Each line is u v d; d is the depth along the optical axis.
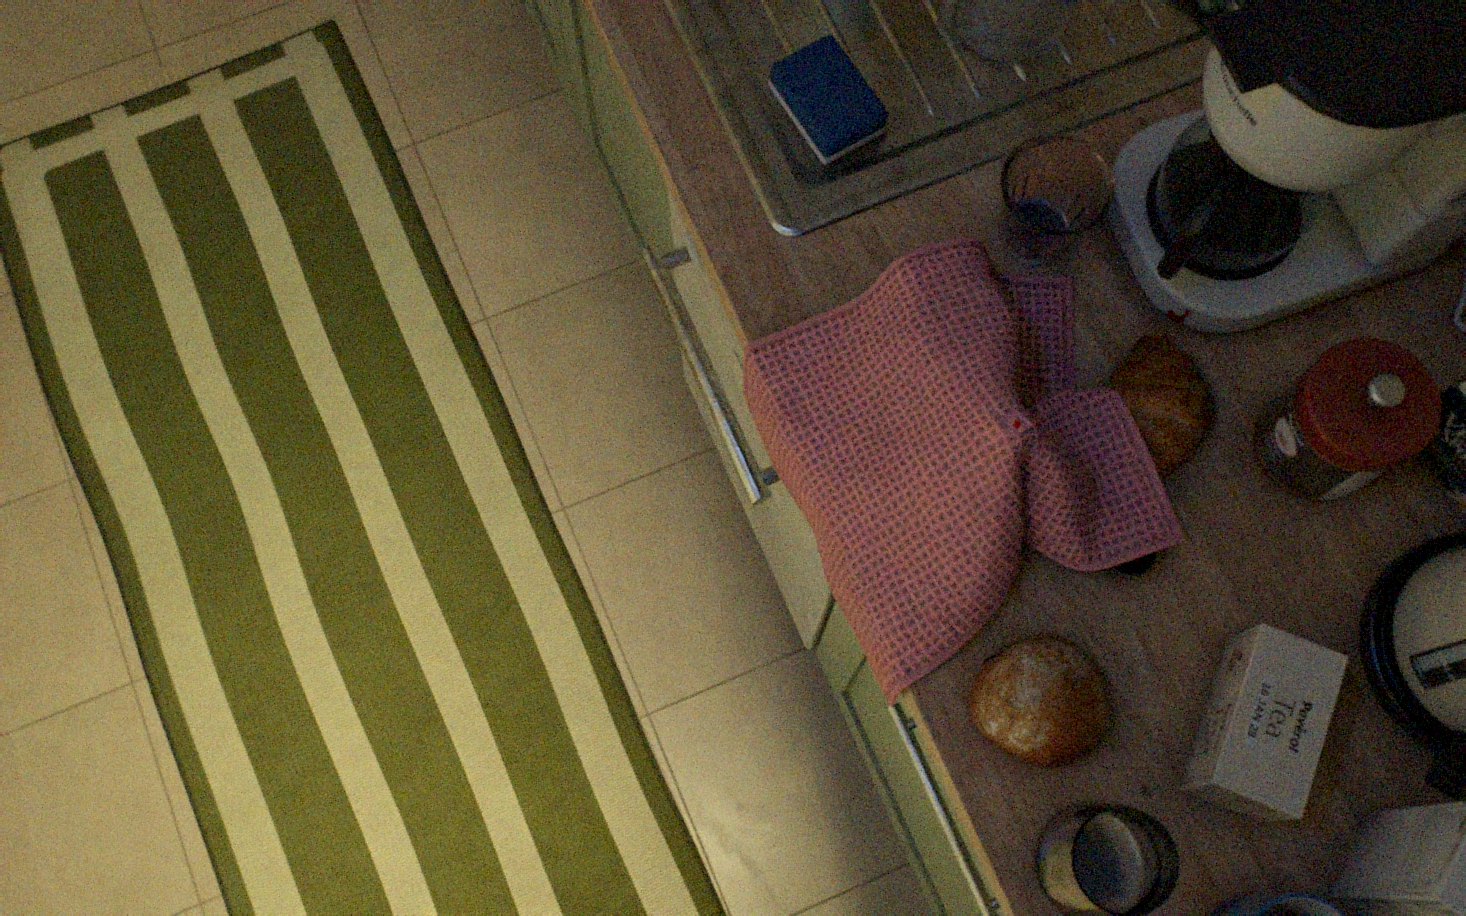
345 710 1.981
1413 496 1.128
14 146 2.234
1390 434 1.022
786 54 1.248
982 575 1.052
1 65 2.281
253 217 2.198
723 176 1.210
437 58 2.283
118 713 1.985
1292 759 0.995
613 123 1.785
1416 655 1.031
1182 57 1.239
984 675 1.051
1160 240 1.144
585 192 2.214
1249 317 1.131
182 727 1.976
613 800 1.946
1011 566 1.064
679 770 1.961
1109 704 1.082
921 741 1.408
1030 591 1.107
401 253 2.180
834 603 1.599
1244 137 0.948
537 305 2.160
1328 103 0.863
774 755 1.967
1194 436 1.106
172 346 2.137
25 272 2.172
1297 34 0.876
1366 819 1.057
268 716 1.979
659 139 1.220
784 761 1.965
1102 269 1.185
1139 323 1.171
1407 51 0.872
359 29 2.298
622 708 1.981
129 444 2.094
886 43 1.251
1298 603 1.104
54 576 2.041
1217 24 0.879
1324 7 0.881
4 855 1.931
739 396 1.572
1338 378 1.034
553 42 2.059
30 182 2.216
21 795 1.954
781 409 1.146
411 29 2.298
